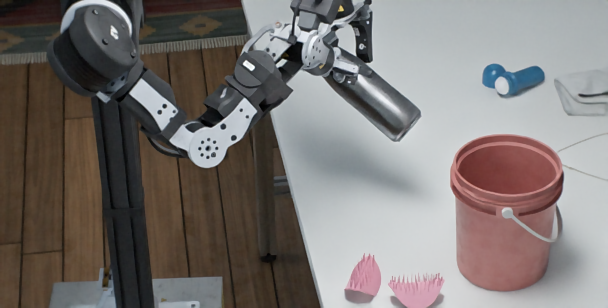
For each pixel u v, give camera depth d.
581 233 2.708
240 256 3.829
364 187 2.828
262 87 2.415
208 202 4.010
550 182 2.577
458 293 2.585
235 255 3.833
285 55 2.457
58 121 4.324
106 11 2.349
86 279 3.772
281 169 4.120
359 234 2.718
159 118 2.368
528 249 2.538
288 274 3.770
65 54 2.305
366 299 2.578
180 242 3.879
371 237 2.710
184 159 4.166
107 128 2.568
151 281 2.812
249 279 3.758
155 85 2.361
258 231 3.782
